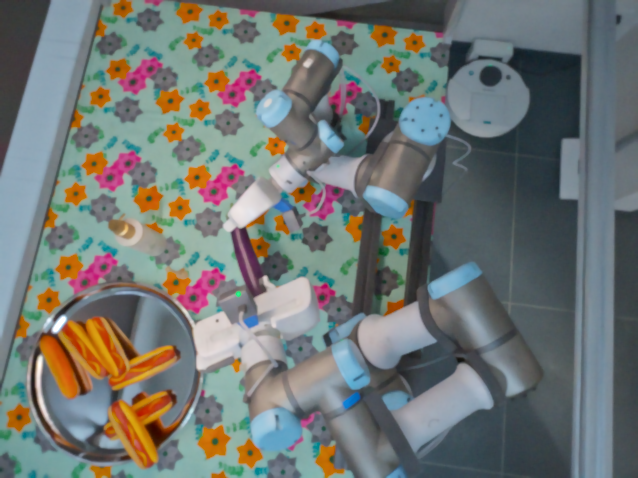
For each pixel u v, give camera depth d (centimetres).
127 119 107.3
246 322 63.3
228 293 62.0
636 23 161.5
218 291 99.0
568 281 171.0
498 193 178.2
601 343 35.0
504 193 178.1
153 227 102.0
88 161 105.3
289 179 81.6
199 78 109.3
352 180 83.6
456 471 158.2
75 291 99.3
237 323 62.8
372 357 69.3
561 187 175.0
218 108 107.7
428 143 79.9
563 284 170.8
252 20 112.3
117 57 110.6
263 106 74.2
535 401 162.6
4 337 34.1
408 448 52.3
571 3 156.8
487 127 174.6
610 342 34.7
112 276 99.9
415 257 96.0
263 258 100.4
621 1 153.0
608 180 37.3
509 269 172.1
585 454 33.2
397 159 79.3
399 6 195.2
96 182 104.3
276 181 81.8
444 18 192.6
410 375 90.7
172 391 94.8
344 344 55.0
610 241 36.3
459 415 54.7
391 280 99.1
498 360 55.4
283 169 81.2
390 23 193.5
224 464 92.0
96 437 93.2
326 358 54.6
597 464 33.4
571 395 162.9
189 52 110.7
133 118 107.4
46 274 100.1
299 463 91.9
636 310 168.6
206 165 104.8
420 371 90.8
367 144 100.6
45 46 38.4
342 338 73.3
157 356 93.3
